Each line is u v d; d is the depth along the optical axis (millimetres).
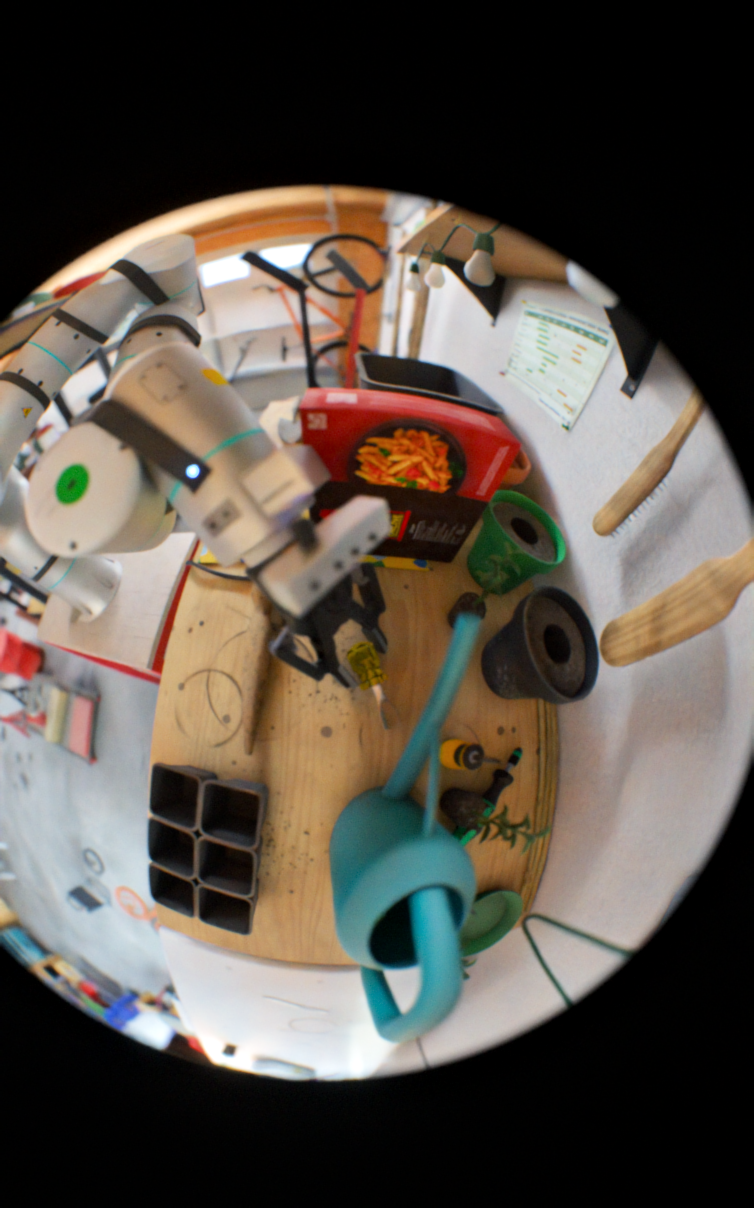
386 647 292
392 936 119
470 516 263
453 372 410
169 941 180
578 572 246
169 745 277
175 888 185
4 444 83
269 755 275
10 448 97
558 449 230
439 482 227
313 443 202
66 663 1250
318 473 170
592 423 143
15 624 1396
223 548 173
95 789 971
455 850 115
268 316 1199
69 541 111
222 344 1443
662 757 83
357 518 144
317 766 270
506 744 266
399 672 306
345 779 264
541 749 253
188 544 462
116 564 444
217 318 1127
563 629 213
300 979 164
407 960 83
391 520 292
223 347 1481
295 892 210
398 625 328
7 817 714
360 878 115
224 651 321
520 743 265
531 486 323
